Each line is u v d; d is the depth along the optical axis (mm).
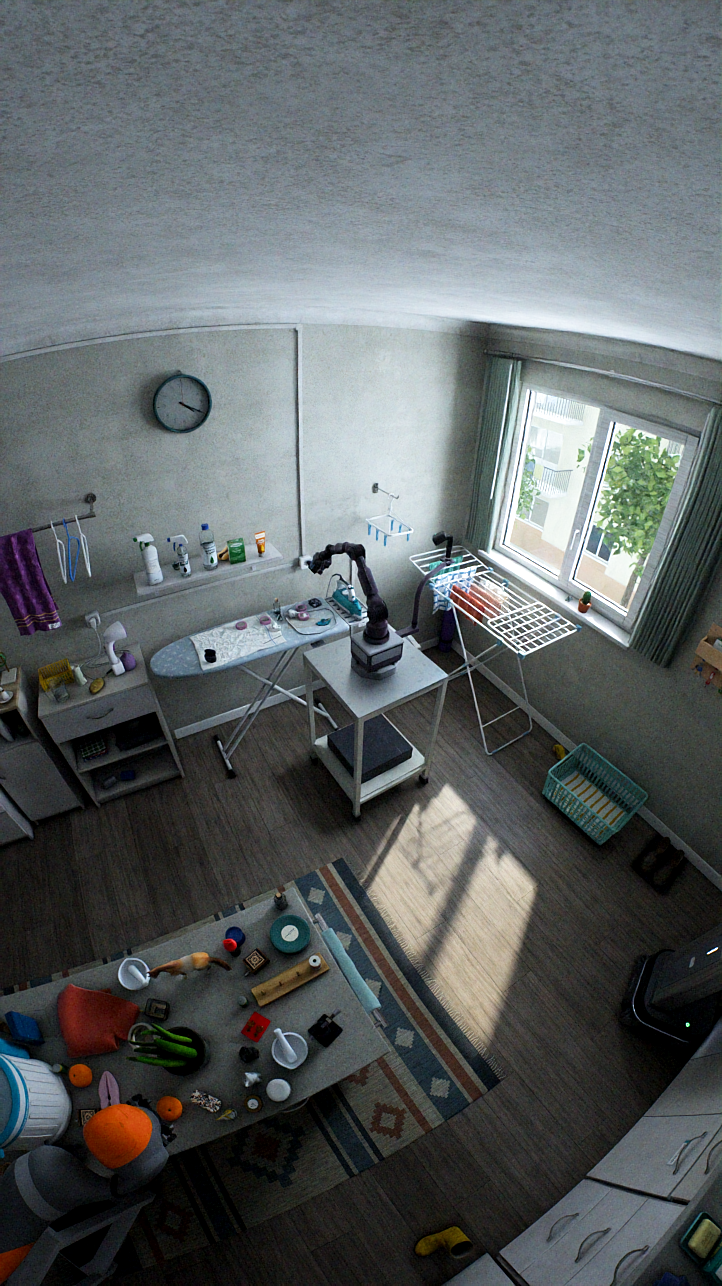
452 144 224
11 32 64
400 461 2746
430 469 2904
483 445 2837
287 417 2214
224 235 501
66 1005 906
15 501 1683
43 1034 841
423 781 2769
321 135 218
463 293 1127
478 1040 1573
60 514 1841
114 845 2262
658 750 2371
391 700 2089
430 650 3910
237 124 191
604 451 2245
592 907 2095
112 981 1027
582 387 2134
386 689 2148
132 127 170
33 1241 270
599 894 2155
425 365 2442
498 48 108
